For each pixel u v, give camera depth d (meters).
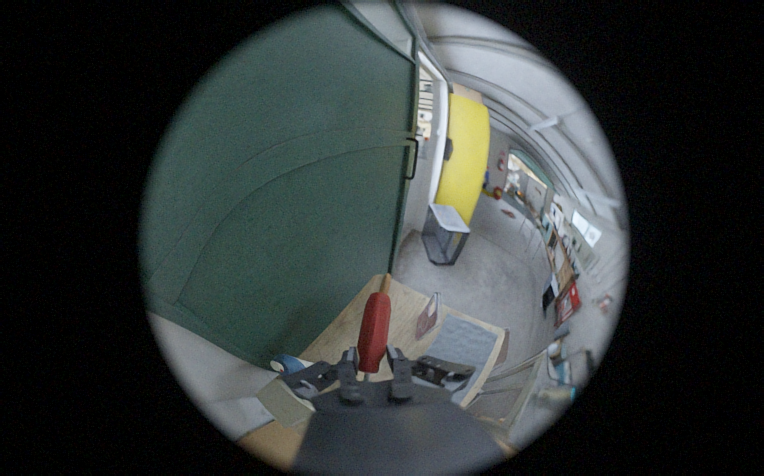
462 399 0.130
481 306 1.117
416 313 0.403
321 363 0.084
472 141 0.968
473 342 0.311
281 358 0.118
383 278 0.460
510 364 0.434
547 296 0.809
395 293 0.450
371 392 0.053
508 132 1.554
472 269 1.455
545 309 0.680
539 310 0.800
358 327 0.362
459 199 1.433
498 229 2.150
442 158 1.238
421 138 5.050
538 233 2.611
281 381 0.128
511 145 2.152
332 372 0.082
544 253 1.846
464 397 0.135
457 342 0.321
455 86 0.481
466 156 1.117
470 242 1.788
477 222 2.194
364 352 0.123
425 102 3.217
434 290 1.263
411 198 1.752
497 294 1.198
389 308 0.171
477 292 1.238
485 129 0.764
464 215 1.494
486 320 0.997
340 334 0.340
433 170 1.346
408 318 0.391
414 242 1.700
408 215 1.908
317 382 0.061
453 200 1.481
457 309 1.118
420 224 1.796
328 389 0.196
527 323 0.771
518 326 0.813
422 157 1.384
